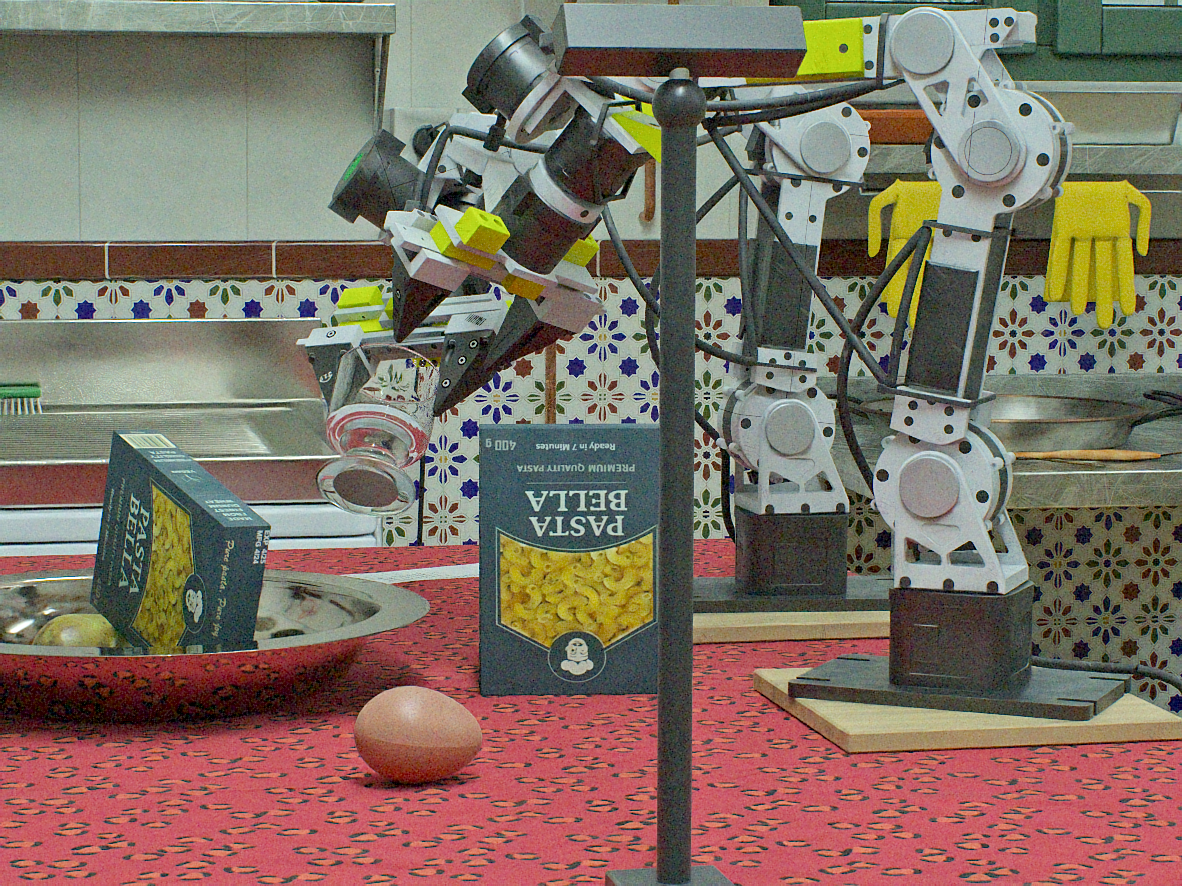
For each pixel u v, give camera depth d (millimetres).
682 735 1510
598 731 1970
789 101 1953
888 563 3774
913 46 1962
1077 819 1720
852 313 3733
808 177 2379
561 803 1756
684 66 1480
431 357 2288
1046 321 3782
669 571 1502
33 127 3524
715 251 3684
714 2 3663
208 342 3563
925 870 1598
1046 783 1816
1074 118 3570
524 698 2086
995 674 1982
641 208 3671
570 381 3674
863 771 1849
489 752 1901
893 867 1604
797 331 2386
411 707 1784
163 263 3558
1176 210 3802
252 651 1930
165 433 3250
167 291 3570
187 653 1916
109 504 2136
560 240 2097
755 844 1655
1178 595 3852
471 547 2859
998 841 1665
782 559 2396
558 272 2138
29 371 3526
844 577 2411
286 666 1997
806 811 1738
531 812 1732
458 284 2098
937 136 1972
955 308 1973
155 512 2071
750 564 2402
